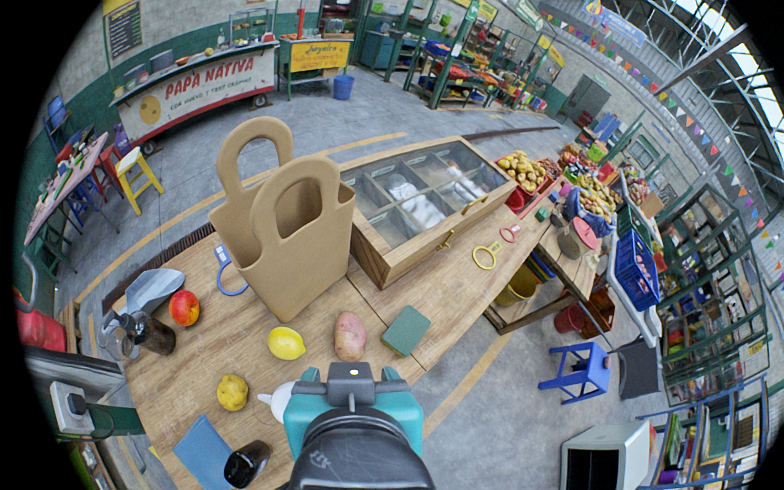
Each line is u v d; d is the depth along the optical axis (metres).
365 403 0.128
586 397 1.093
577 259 0.959
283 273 0.287
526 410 1.201
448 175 0.619
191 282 0.357
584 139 4.486
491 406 1.172
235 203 0.256
